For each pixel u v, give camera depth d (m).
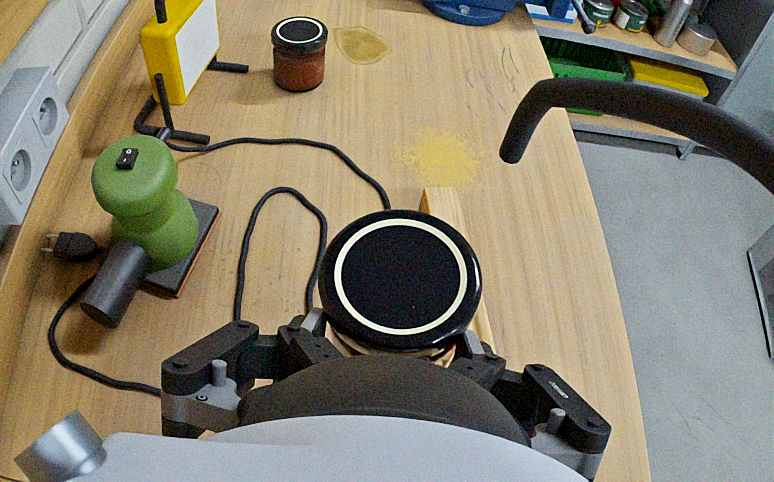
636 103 0.057
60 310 0.459
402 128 0.658
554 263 0.569
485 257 0.563
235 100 0.657
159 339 0.466
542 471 0.058
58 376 0.426
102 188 0.406
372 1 0.827
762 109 1.822
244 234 0.544
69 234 0.498
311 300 0.505
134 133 0.608
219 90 0.665
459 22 0.814
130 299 0.450
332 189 0.591
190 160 0.592
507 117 0.696
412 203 0.593
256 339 0.191
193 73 0.578
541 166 0.651
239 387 0.181
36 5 0.386
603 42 1.586
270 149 0.615
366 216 0.245
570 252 0.580
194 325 0.480
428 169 0.624
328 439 0.057
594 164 1.954
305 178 0.596
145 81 0.664
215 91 0.663
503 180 0.629
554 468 0.061
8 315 0.417
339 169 0.609
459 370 0.167
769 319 1.578
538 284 0.551
